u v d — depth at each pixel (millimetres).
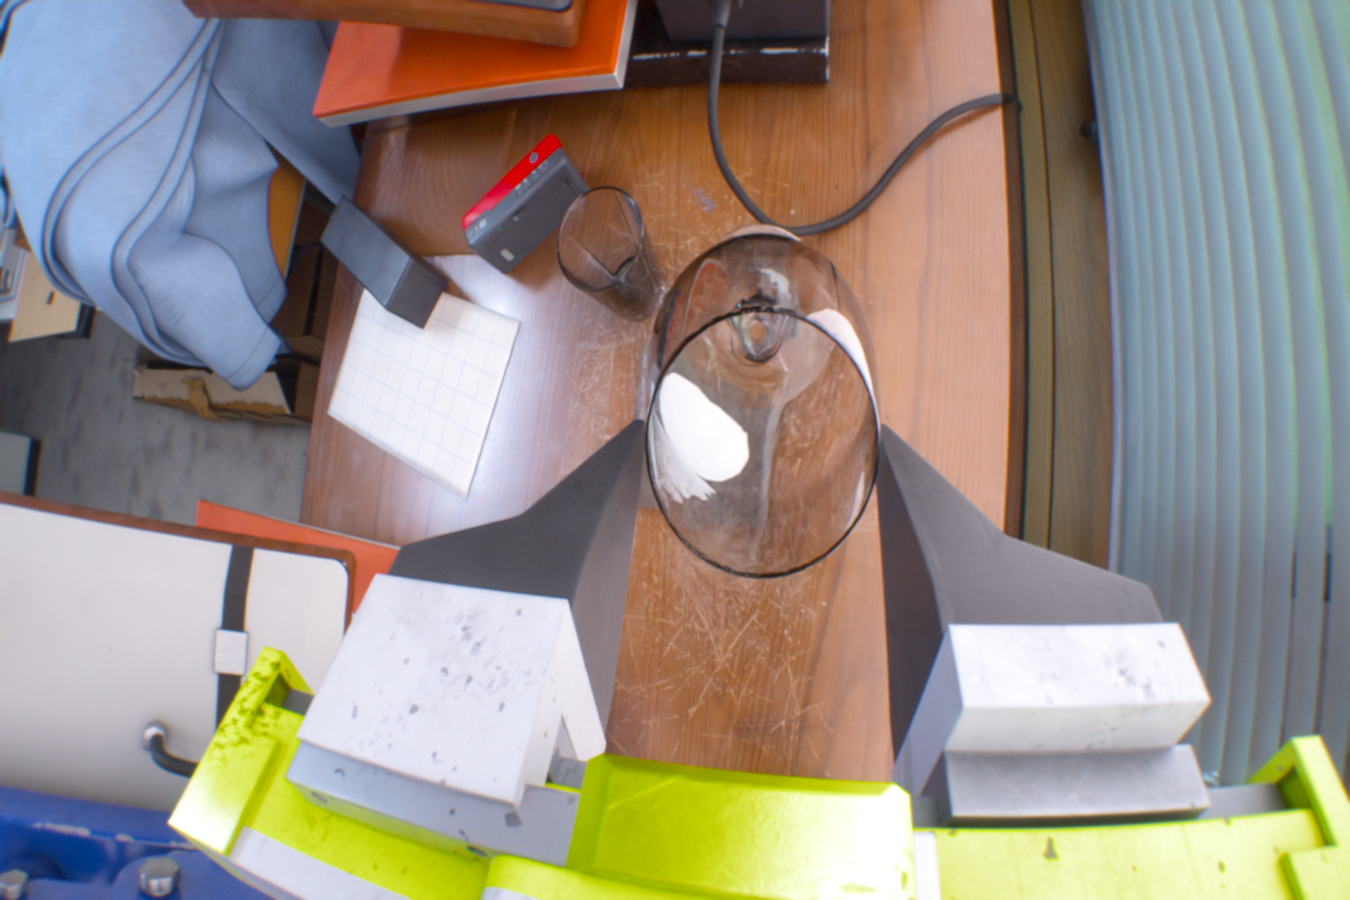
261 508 1795
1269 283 202
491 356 569
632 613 484
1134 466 333
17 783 273
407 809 69
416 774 71
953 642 71
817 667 423
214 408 1667
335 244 593
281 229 760
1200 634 244
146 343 581
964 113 429
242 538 370
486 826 67
